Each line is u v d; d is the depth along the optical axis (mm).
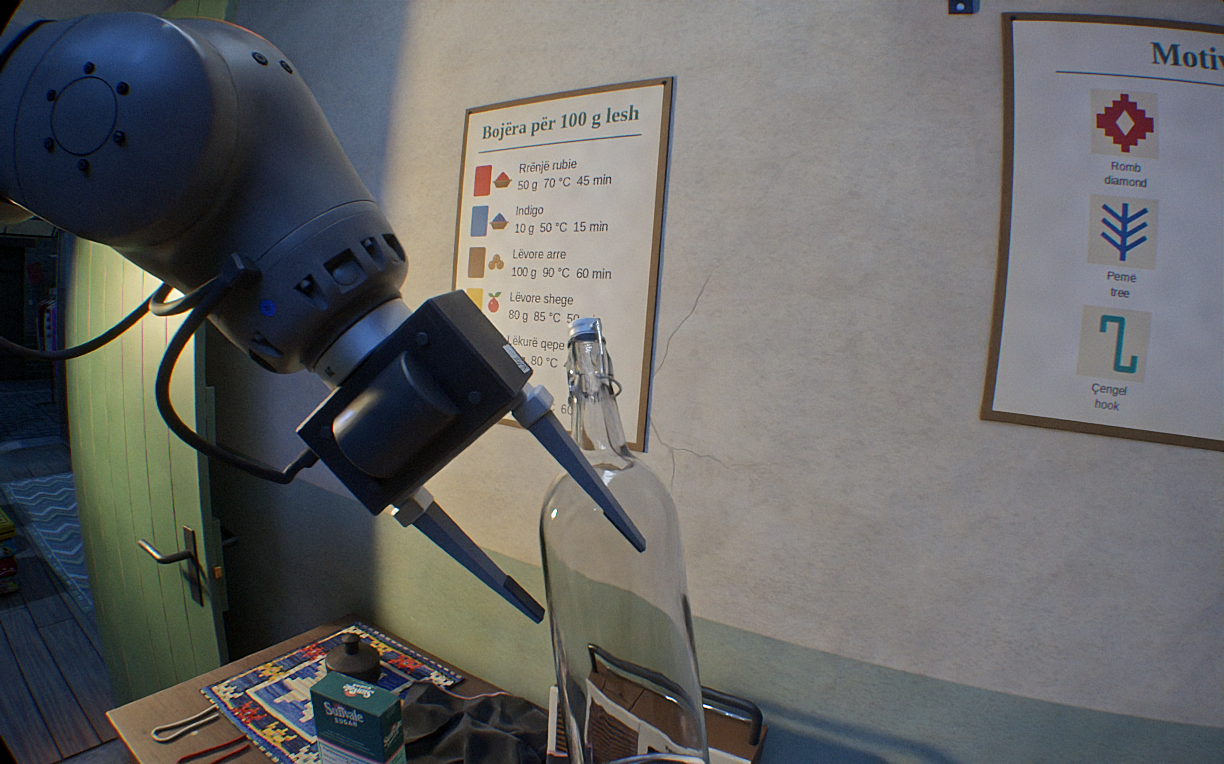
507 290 749
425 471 277
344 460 276
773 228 585
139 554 1039
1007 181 471
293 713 679
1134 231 420
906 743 546
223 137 200
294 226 232
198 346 836
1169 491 419
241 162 216
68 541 2669
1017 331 478
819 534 583
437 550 853
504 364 280
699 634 656
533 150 716
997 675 500
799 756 604
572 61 684
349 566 970
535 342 733
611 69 659
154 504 965
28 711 1402
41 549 2500
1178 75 381
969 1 467
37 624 1882
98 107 169
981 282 494
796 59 557
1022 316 475
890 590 551
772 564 609
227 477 1186
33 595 2076
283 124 231
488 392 265
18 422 4887
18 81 161
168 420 243
